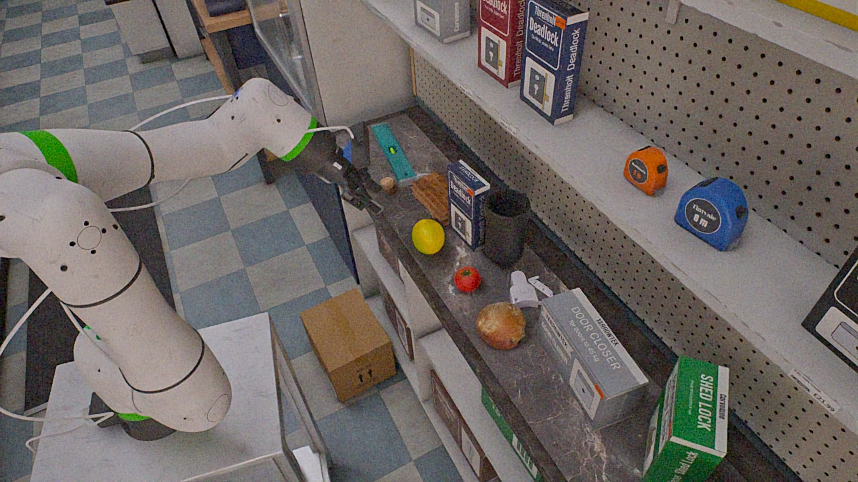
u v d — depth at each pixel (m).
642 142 0.897
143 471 1.033
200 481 1.039
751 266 0.696
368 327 1.992
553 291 1.193
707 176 0.821
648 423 0.969
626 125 0.934
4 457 1.945
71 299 0.657
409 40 1.229
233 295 2.428
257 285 2.463
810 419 0.812
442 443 1.894
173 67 4.048
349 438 1.925
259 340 1.233
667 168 0.783
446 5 1.137
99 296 0.663
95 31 4.602
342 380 1.940
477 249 1.286
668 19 0.775
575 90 0.912
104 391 0.933
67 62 4.206
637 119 0.911
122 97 3.766
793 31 0.466
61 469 1.044
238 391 1.143
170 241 2.702
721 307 0.659
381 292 2.127
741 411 0.939
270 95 0.962
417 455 1.869
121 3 3.812
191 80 3.888
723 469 0.905
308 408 1.597
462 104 1.495
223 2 2.368
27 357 2.244
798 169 0.687
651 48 0.830
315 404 2.026
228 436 1.073
